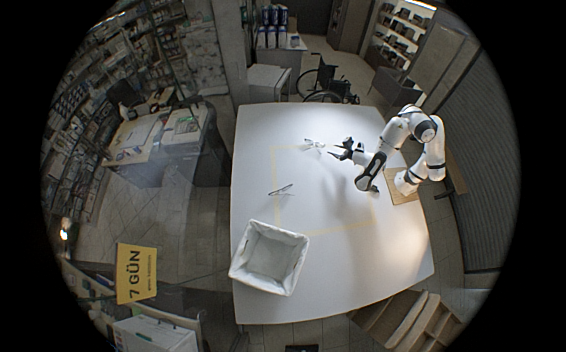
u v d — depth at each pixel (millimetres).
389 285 644
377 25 2697
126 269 234
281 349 979
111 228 1416
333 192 908
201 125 1061
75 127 1010
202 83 2385
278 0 3415
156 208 1619
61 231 900
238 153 1017
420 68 1969
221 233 1545
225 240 1514
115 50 1406
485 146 1026
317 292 656
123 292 197
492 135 880
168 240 1459
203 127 1089
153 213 1587
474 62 808
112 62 1295
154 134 1188
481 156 1114
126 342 220
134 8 974
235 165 976
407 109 531
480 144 1110
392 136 563
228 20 722
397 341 458
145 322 381
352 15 2773
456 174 1436
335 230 807
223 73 2279
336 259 735
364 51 3589
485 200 1043
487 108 869
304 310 611
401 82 2617
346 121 1184
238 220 824
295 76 2243
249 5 1866
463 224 1406
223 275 1345
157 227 1514
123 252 242
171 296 820
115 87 1501
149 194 1697
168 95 1944
